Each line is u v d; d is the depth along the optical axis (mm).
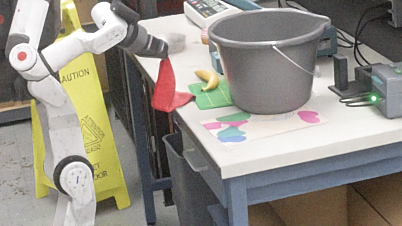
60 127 3082
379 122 2619
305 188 2617
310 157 2516
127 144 4985
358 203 3189
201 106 2859
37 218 4263
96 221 4185
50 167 3143
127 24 2688
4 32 2862
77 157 3129
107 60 5183
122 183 4270
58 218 3246
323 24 2702
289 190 2605
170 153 3864
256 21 2902
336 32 3161
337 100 2808
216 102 2879
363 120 2643
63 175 3098
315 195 3250
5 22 2854
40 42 2935
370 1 3204
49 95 2999
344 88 2834
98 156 4181
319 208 3272
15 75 2952
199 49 3411
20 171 4780
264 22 2904
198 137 2648
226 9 3571
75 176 3109
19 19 2657
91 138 4156
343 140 2529
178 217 4033
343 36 3377
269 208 3120
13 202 4443
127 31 2685
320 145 2514
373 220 3076
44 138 3158
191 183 3762
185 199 3805
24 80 2979
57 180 3120
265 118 2724
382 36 3162
